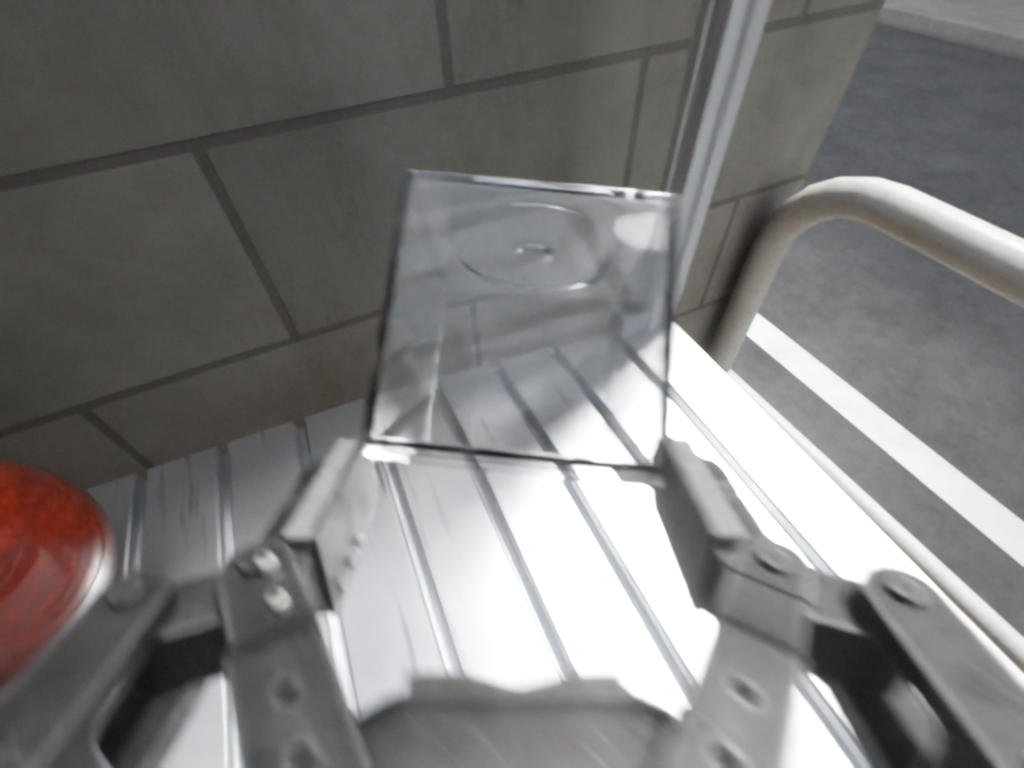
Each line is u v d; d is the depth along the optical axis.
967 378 1.555
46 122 0.296
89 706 0.064
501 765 0.057
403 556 0.324
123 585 0.078
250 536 0.337
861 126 2.801
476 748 0.059
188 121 0.326
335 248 0.436
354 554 0.112
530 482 0.358
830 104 0.590
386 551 0.327
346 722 0.056
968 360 1.605
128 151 0.323
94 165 0.321
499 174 0.457
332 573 0.099
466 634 0.292
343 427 0.396
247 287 0.424
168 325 0.417
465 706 0.063
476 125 0.415
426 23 0.348
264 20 0.308
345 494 0.106
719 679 0.060
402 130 0.391
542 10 0.376
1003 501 1.279
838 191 0.559
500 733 0.060
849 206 0.551
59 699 0.063
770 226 0.655
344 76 0.348
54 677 0.066
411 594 0.308
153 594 0.078
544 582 0.310
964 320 1.729
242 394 0.501
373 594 0.309
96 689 0.065
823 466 0.739
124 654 0.069
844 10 0.503
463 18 0.356
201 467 0.375
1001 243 0.449
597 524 0.341
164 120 0.320
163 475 0.372
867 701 0.081
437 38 0.358
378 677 0.279
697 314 0.793
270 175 0.371
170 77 0.307
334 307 0.478
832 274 1.923
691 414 0.400
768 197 0.663
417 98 0.380
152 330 0.413
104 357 0.411
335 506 0.100
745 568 0.082
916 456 1.374
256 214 0.386
